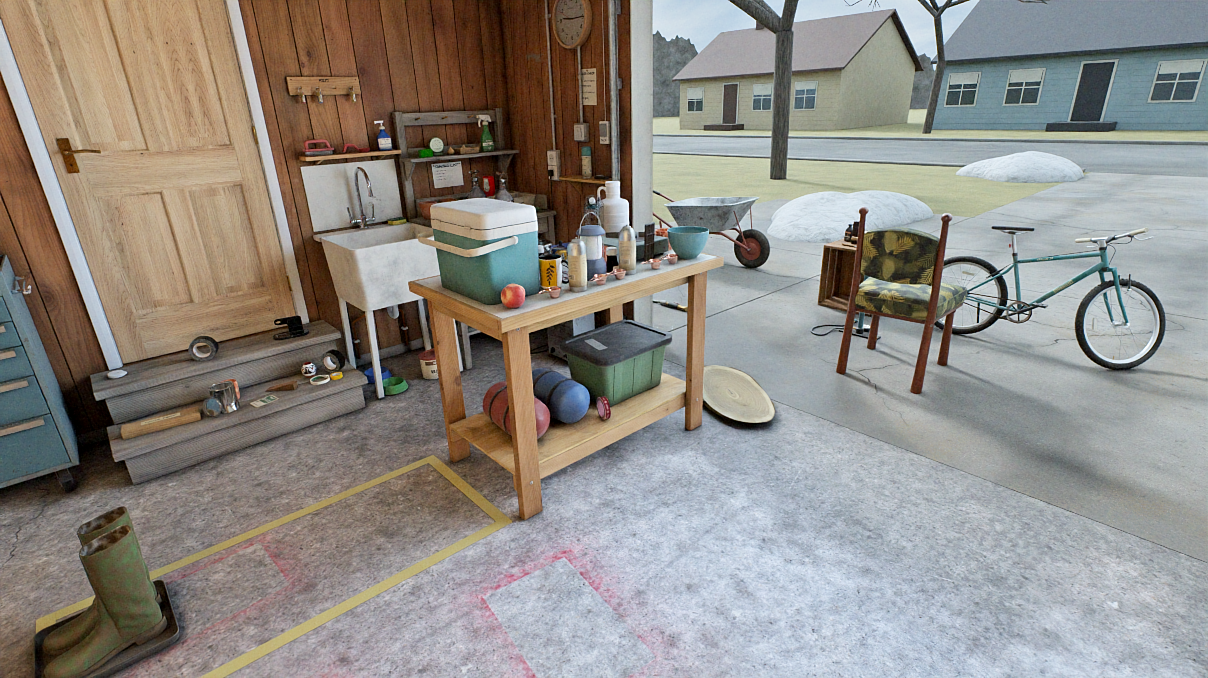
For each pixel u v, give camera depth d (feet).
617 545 7.129
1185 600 6.084
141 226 9.522
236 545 7.361
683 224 19.185
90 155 8.902
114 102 8.936
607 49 10.569
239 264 10.566
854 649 5.677
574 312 7.431
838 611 6.103
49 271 8.924
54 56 8.415
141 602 5.891
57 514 8.070
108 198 9.189
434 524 7.607
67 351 9.297
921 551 6.863
